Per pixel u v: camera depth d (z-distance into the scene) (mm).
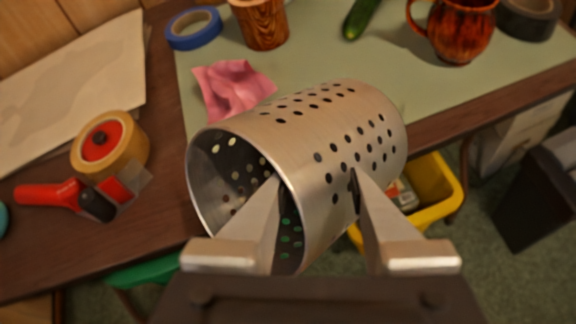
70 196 405
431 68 472
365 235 132
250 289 77
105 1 702
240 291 77
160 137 490
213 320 53
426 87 453
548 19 430
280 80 507
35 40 698
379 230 110
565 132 741
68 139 502
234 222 119
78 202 380
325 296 74
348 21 505
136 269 719
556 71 435
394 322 51
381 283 77
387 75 478
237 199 250
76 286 1159
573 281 871
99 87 560
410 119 428
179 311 70
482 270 963
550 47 460
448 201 809
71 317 1088
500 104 420
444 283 75
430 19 429
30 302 937
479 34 396
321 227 168
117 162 416
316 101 206
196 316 69
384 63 492
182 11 691
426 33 460
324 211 168
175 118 506
